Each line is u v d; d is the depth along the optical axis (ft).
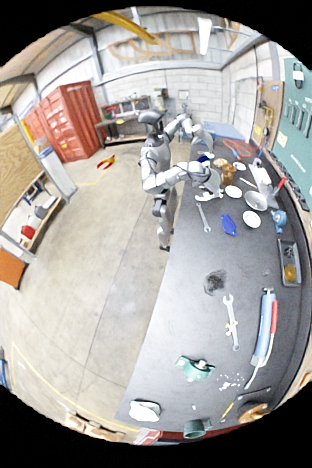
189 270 1.543
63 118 7.490
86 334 3.309
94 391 1.741
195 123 9.669
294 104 0.694
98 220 6.236
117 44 3.297
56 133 8.930
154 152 2.002
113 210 6.464
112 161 9.532
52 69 4.148
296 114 0.803
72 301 4.070
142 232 5.489
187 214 2.027
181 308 1.299
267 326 0.808
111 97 8.690
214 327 1.100
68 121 7.793
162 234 3.879
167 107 8.986
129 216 6.083
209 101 7.400
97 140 11.795
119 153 10.567
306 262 1.032
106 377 2.268
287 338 0.658
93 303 4.011
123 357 2.816
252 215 1.795
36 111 5.809
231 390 0.479
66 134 9.039
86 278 4.602
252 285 1.269
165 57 4.777
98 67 5.459
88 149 11.030
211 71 4.820
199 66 4.639
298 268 1.124
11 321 3.092
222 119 8.063
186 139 10.736
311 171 0.957
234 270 1.434
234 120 5.077
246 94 2.692
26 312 3.617
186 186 2.401
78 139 9.492
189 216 2.001
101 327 3.482
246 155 2.976
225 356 0.848
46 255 5.460
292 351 0.467
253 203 1.913
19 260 4.610
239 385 0.495
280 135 1.629
